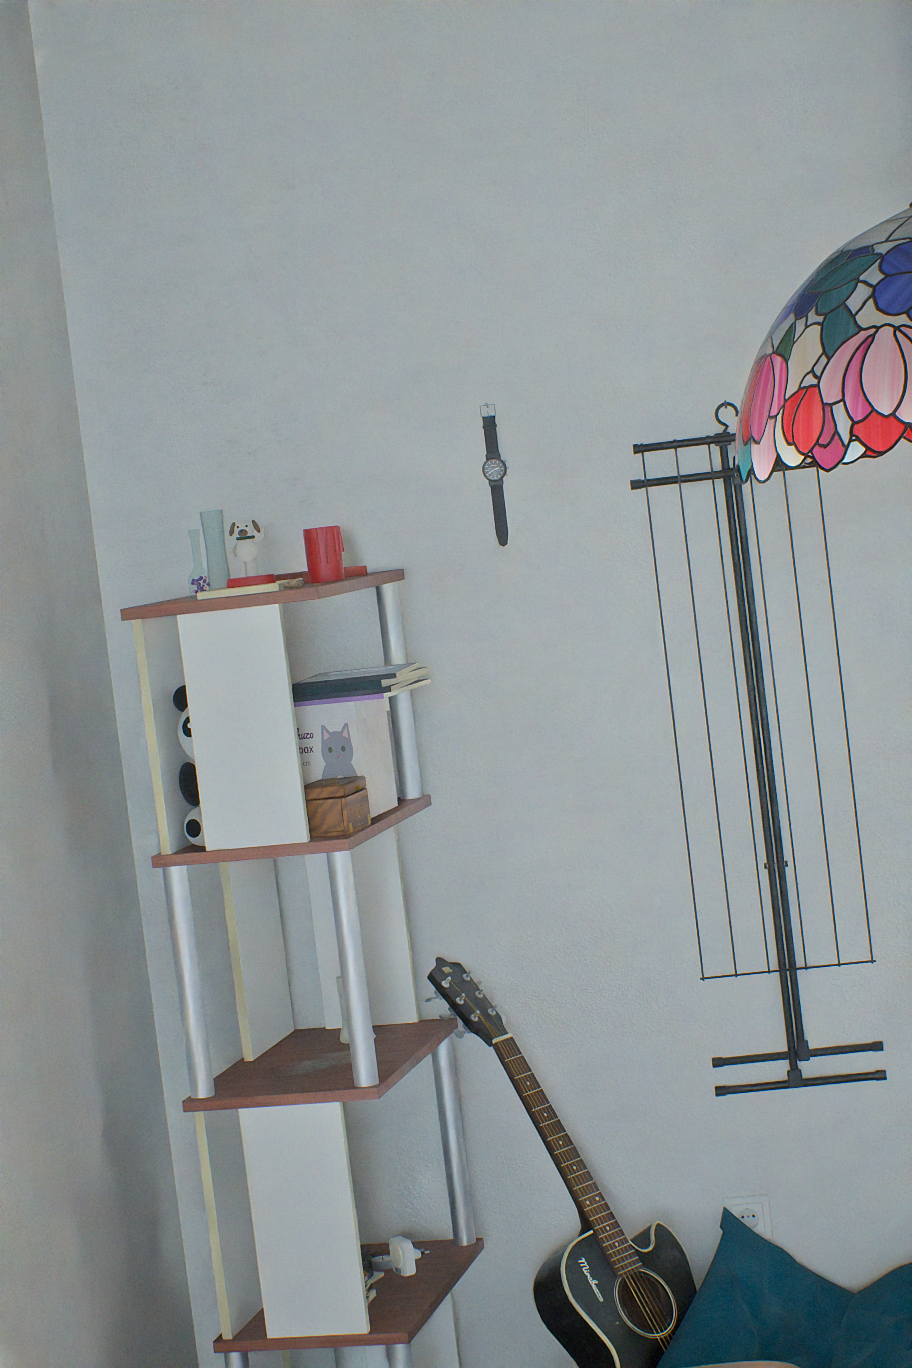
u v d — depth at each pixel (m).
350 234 5.148
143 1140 5.103
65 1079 4.628
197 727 4.589
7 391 4.742
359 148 5.135
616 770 5.171
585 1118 5.224
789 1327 4.959
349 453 5.178
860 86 5.039
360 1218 5.280
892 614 5.101
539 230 5.114
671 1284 4.981
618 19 5.072
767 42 5.049
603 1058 5.213
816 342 2.826
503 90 5.102
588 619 5.156
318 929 5.126
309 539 4.755
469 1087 5.241
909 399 2.740
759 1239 5.127
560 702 5.173
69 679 4.943
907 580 5.094
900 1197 5.177
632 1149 5.220
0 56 4.934
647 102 5.078
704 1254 5.221
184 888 4.634
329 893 5.116
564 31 5.083
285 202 5.156
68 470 5.100
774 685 5.079
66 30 5.172
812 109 5.050
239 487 5.202
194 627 4.576
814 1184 5.191
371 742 4.844
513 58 5.096
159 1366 5.032
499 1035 5.077
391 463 5.171
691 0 5.057
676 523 5.128
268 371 5.181
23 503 4.766
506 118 5.105
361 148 5.135
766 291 5.082
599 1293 4.884
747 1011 5.180
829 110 5.047
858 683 5.116
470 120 5.112
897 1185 5.176
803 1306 5.037
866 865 5.139
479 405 5.148
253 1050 4.928
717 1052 5.191
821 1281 5.120
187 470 5.209
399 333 5.152
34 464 4.866
